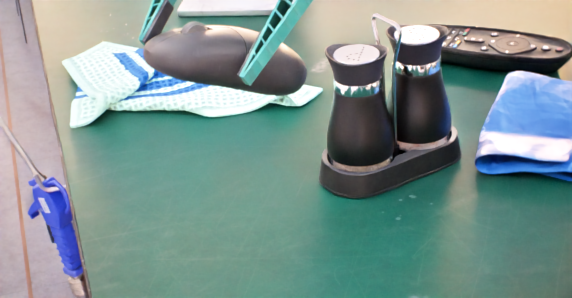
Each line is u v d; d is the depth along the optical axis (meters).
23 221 2.555
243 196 1.035
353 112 0.994
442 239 0.950
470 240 0.946
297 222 0.990
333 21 1.387
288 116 1.170
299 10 0.696
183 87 1.230
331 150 1.021
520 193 1.006
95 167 1.103
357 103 0.991
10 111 3.067
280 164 1.083
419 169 1.037
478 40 1.247
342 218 0.990
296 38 1.348
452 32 1.276
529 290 0.879
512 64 1.208
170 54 0.683
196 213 1.015
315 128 1.142
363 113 0.994
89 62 1.288
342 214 0.996
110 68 1.274
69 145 1.148
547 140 1.047
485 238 0.947
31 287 2.323
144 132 1.161
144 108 1.198
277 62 0.708
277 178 1.060
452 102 1.172
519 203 0.991
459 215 0.981
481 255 0.926
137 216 1.017
